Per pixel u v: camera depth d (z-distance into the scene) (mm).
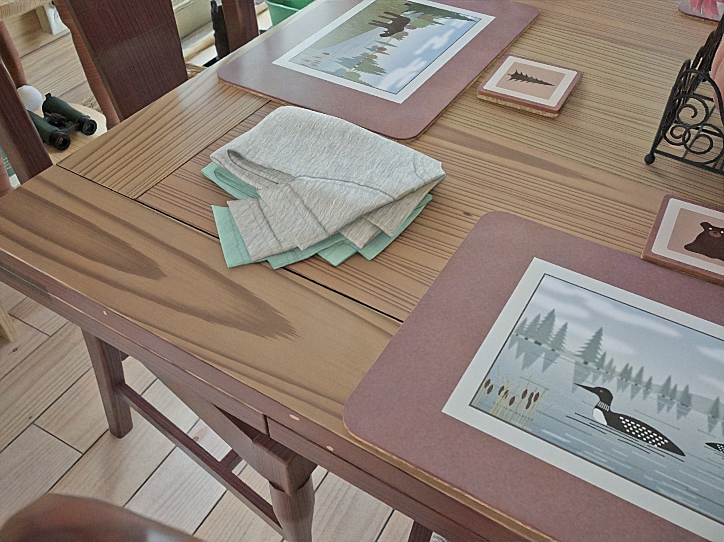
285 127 585
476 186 567
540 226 522
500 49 729
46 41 1811
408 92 666
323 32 759
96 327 504
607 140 615
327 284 486
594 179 573
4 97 732
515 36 751
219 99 667
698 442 387
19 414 1301
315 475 1208
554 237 513
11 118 745
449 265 492
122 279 490
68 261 503
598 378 420
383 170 544
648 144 610
